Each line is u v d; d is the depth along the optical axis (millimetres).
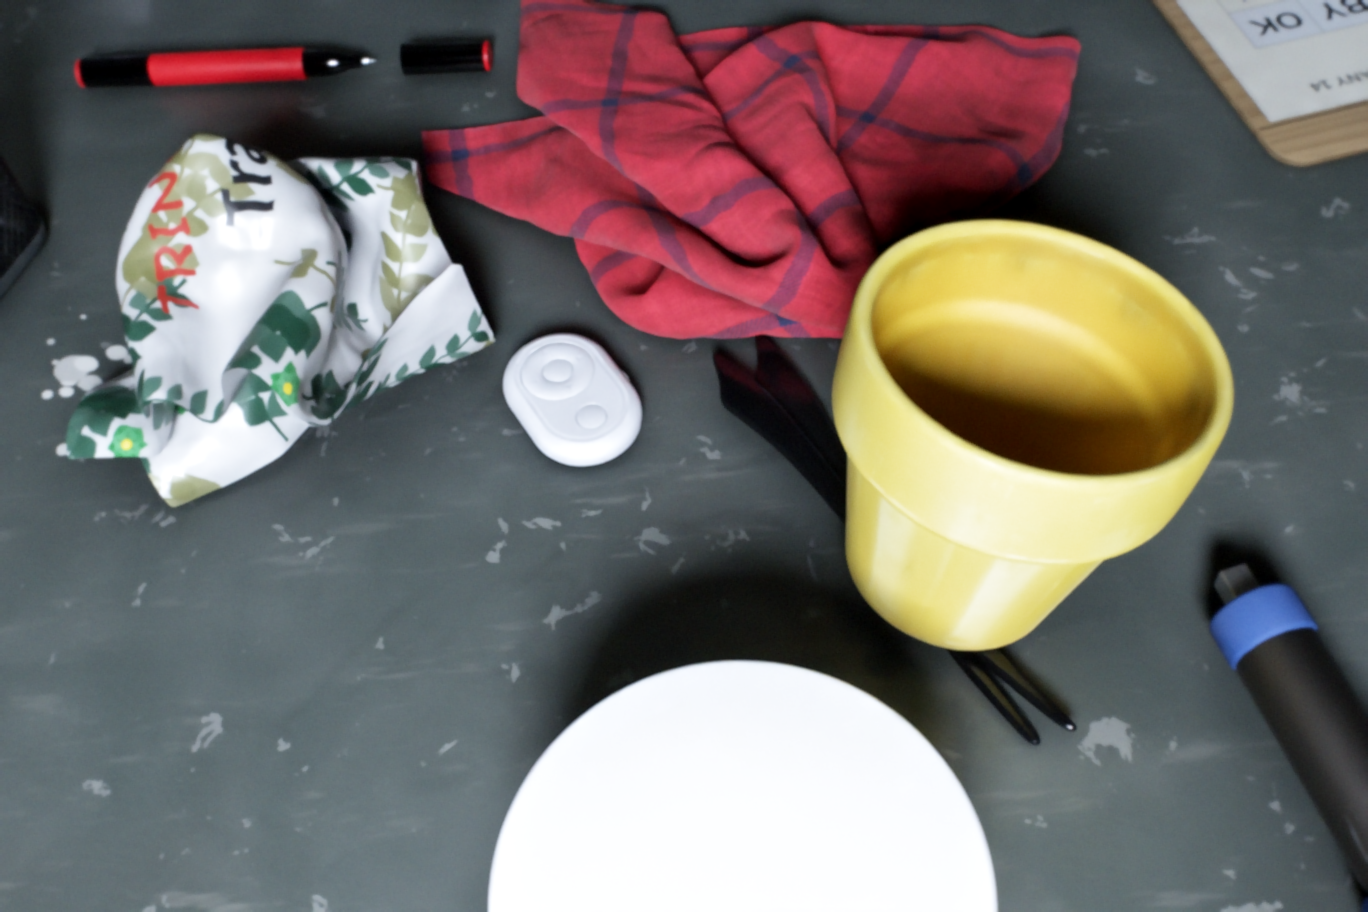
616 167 527
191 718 432
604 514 463
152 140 583
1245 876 382
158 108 595
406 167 486
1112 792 398
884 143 536
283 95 593
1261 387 472
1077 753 405
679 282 493
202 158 450
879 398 345
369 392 466
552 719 423
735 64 552
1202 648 420
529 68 571
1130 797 396
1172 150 538
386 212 481
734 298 491
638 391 490
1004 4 593
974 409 430
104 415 470
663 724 343
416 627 444
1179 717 409
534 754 417
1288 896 378
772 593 442
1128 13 584
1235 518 445
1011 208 526
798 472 466
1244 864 384
